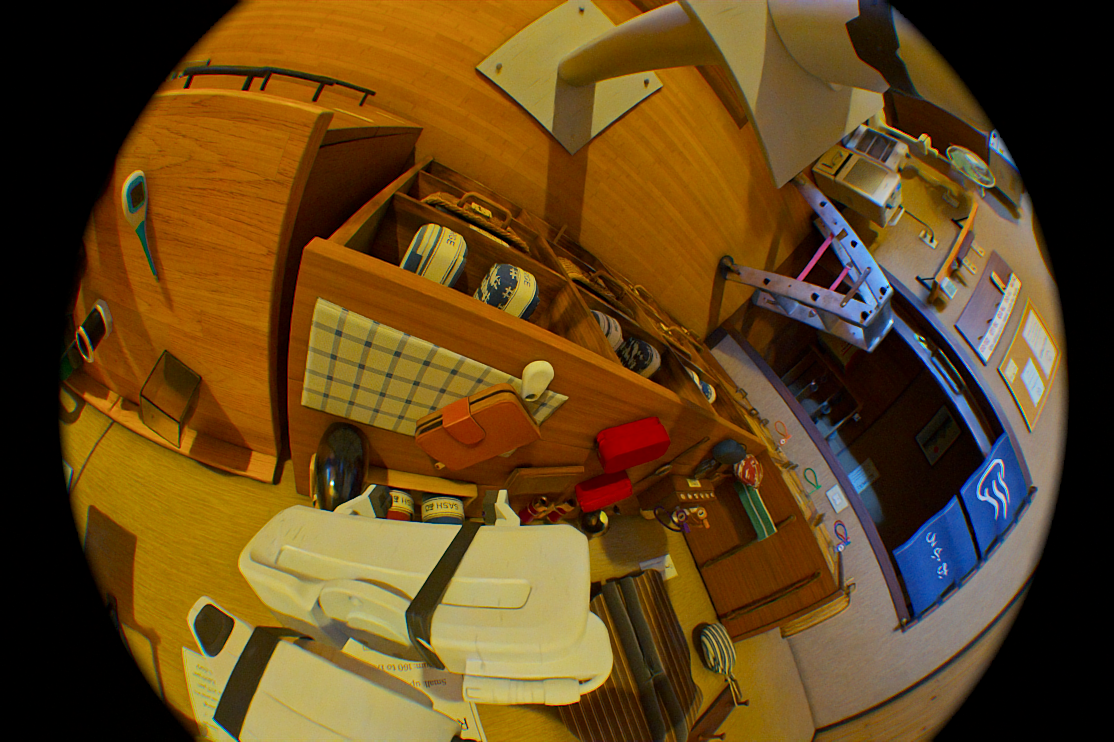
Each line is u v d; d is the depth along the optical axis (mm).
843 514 926
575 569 122
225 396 234
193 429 234
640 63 335
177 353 158
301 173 138
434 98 578
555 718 334
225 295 163
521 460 428
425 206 374
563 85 635
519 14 410
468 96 606
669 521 977
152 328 115
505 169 830
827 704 515
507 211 543
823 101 150
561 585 113
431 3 301
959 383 575
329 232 323
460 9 350
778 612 613
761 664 687
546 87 632
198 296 143
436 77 524
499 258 475
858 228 1017
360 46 337
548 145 799
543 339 279
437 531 142
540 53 533
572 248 1046
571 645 90
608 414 399
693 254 1274
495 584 116
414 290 203
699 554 890
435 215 388
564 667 86
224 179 94
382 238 383
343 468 242
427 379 268
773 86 149
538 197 936
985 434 394
